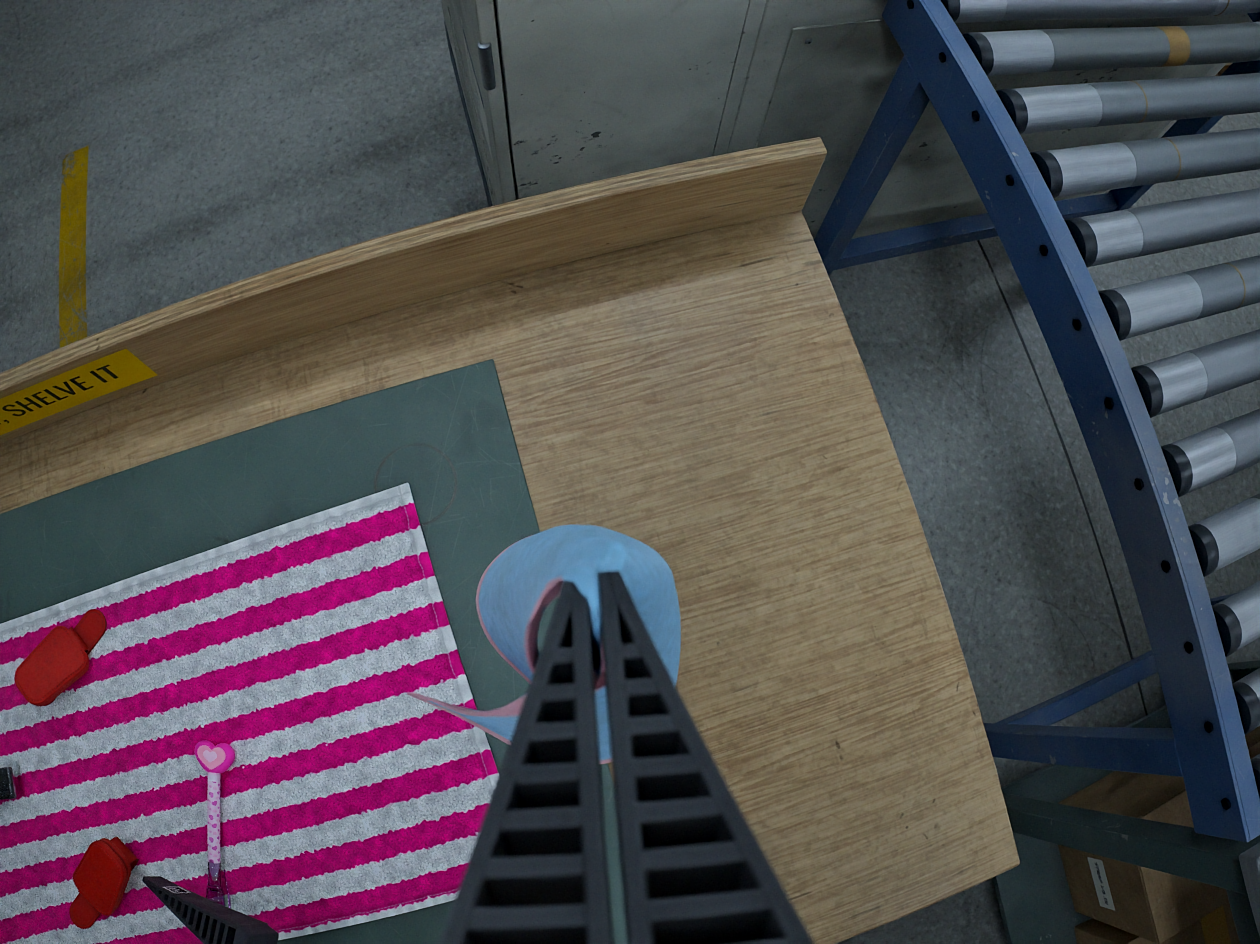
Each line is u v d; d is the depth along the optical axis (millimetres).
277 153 1665
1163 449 680
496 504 641
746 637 630
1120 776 1200
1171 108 777
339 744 588
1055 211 724
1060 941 1169
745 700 619
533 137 957
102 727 576
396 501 632
